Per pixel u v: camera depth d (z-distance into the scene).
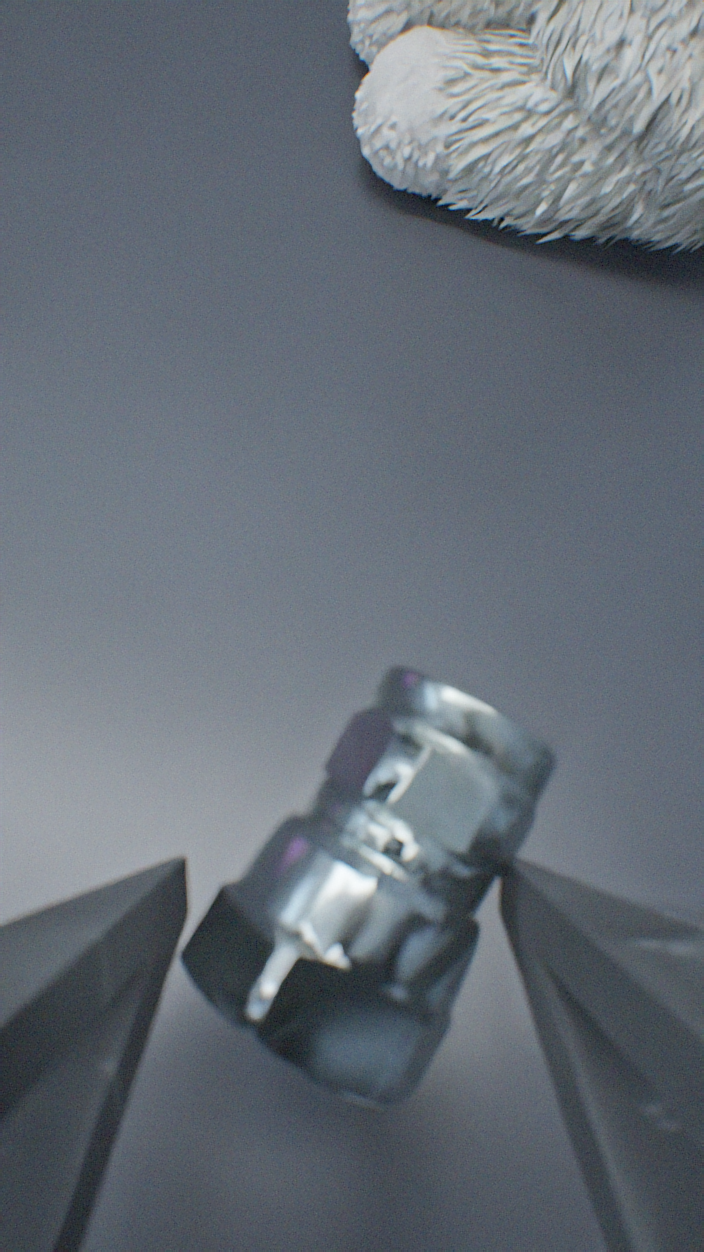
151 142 0.296
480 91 0.263
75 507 0.234
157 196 0.286
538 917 0.121
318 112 0.312
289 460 0.248
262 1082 0.182
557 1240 0.175
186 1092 0.180
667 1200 0.094
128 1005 0.116
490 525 0.246
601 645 0.234
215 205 0.287
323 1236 0.172
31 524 0.231
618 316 0.286
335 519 0.241
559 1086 0.114
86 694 0.213
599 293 0.289
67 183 0.284
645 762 0.221
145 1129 0.176
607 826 0.213
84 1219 0.099
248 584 0.230
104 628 0.221
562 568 0.243
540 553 0.244
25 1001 0.083
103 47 0.315
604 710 0.226
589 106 0.248
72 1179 0.097
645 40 0.233
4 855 0.195
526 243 0.295
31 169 0.285
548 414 0.265
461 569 0.239
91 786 0.204
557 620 0.236
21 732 0.207
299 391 0.258
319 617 0.228
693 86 0.233
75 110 0.299
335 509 0.243
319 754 0.213
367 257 0.284
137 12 0.326
